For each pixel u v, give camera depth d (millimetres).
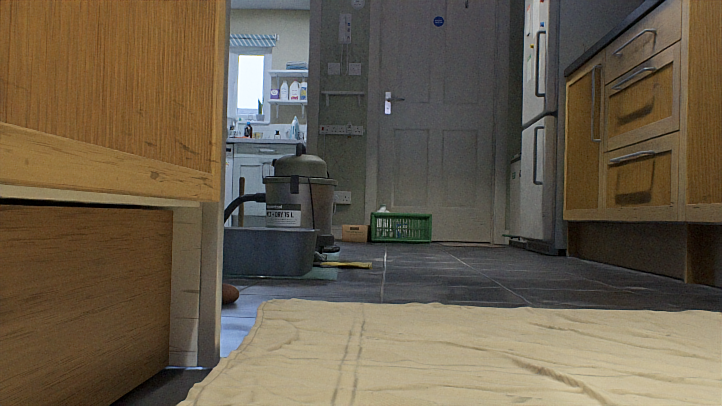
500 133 4734
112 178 432
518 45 4756
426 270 2166
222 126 712
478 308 1187
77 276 494
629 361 763
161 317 681
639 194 2277
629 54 2397
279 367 672
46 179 349
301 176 2691
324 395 585
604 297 1514
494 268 2338
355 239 4423
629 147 2373
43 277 445
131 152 472
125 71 454
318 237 2716
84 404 511
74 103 382
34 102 339
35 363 438
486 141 4847
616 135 2526
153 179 507
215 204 710
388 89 4882
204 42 643
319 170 2768
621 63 2478
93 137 410
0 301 396
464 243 4554
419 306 1191
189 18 592
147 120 497
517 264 2589
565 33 3324
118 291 571
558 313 1136
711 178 1768
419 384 617
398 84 4889
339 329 931
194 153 620
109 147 432
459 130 4861
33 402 437
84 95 395
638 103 2308
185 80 589
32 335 433
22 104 328
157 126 518
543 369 690
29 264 428
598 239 2907
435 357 763
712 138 1768
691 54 1909
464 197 4850
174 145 560
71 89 379
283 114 7153
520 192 4247
